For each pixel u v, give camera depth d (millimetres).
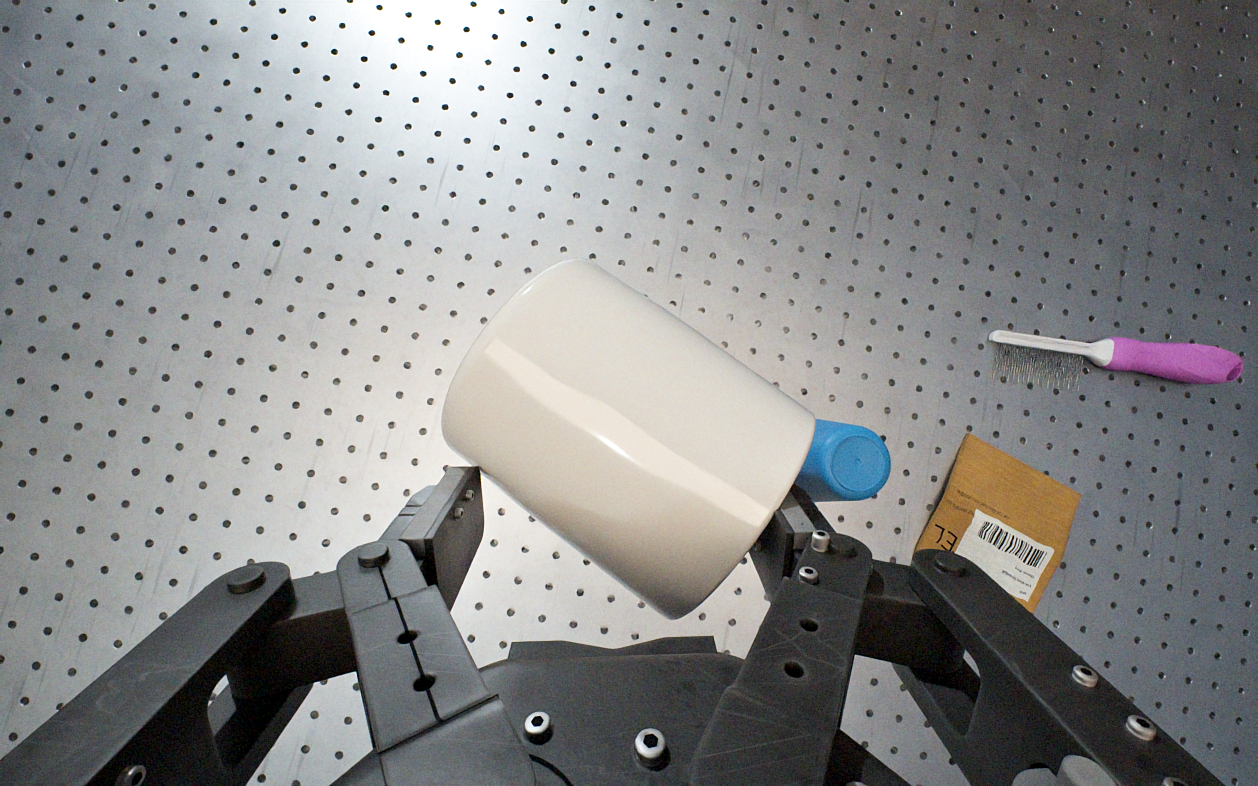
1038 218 474
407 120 436
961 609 83
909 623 93
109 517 389
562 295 126
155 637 74
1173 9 507
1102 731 63
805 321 447
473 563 406
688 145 454
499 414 121
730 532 114
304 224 421
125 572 386
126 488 392
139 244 413
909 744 419
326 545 403
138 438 396
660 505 116
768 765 50
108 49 422
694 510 115
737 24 468
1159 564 451
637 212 444
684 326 138
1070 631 439
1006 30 490
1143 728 62
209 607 80
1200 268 484
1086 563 445
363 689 66
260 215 419
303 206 422
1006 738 73
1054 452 453
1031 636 78
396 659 65
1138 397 464
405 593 84
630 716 65
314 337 413
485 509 411
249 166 422
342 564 91
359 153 430
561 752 60
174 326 405
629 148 449
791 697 61
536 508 130
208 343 406
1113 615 443
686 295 440
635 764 59
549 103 447
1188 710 441
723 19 468
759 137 460
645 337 126
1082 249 474
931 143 472
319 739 385
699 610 416
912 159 469
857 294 453
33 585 380
